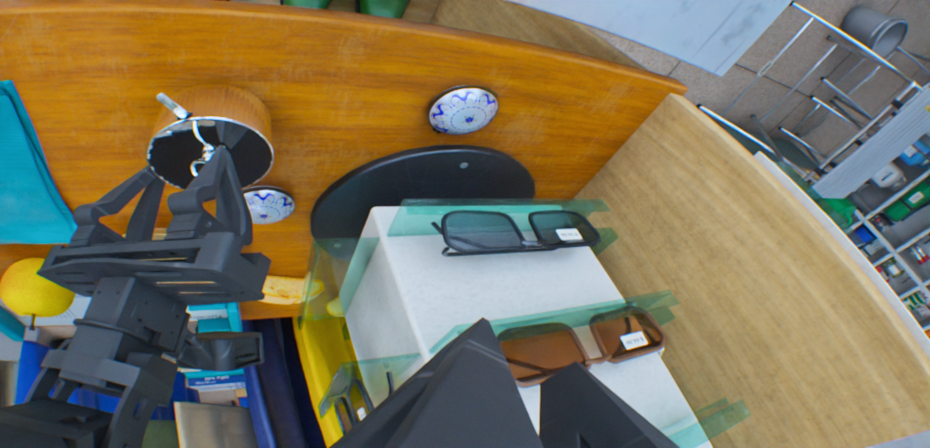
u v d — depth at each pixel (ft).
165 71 0.793
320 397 2.298
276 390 2.483
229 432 2.317
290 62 0.880
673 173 1.326
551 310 1.033
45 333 5.817
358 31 0.859
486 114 1.104
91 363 0.517
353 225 1.424
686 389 1.253
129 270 0.598
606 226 1.602
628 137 1.476
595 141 1.448
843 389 0.810
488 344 0.213
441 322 0.915
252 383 2.207
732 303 1.137
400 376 0.976
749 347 1.074
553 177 1.580
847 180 4.005
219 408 2.374
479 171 1.358
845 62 5.030
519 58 1.043
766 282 1.045
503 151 1.368
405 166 1.252
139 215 0.831
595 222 1.653
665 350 1.345
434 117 1.094
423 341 0.868
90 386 0.609
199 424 2.098
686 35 1.102
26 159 0.815
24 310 1.013
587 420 0.234
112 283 0.622
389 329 1.027
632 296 1.488
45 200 0.946
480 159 1.318
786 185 1.053
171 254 0.638
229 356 0.786
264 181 1.191
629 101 1.300
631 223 1.493
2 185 0.844
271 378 2.528
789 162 4.825
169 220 1.209
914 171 8.113
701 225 1.240
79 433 0.390
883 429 0.691
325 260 1.672
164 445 2.077
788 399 0.941
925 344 0.692
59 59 0.666
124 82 0.776
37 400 0.466
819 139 7.117
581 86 1.189
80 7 0.599
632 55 4.098
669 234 1.348
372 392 1.210
